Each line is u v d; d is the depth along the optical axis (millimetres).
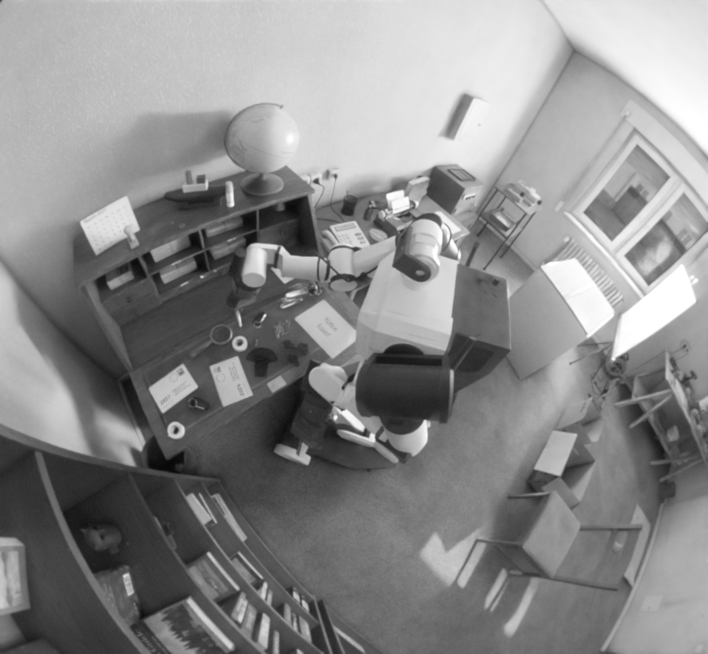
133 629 230
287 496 1371
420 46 931
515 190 2307
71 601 107
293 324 1100
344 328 1150
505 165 2772
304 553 1220
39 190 430
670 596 705
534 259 3111
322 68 828
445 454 1722
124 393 1341
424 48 951
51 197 486
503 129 2060
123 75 400
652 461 2091
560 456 1581
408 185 1605
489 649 974
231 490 1303
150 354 872
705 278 1443
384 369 444
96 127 463
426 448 1716
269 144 756
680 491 1692
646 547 1496
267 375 967
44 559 120
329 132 1151
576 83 1610
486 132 1951
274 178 1006
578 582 813
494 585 1271
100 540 294
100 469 362
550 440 1756
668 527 1442
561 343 1786
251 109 711
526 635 1033
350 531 1345
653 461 2077
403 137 1481
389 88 1098
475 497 1600
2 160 242
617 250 2284
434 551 1363
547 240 2859
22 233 453
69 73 256
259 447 1473
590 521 1621
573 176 2239
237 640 323
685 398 1692
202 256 1033
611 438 2146
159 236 753
